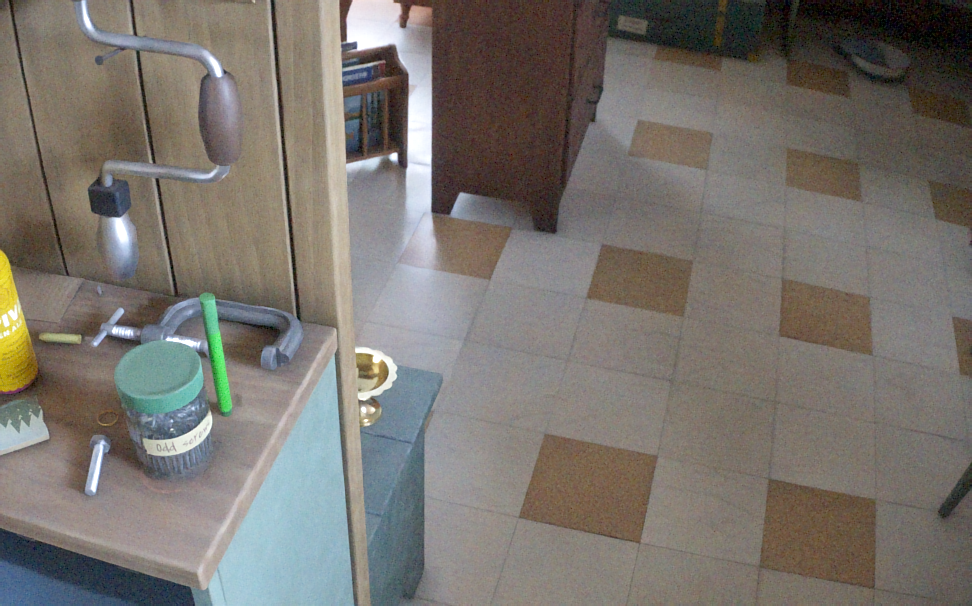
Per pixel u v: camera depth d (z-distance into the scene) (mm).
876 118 3207
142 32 883
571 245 2622
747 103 3230
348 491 1207
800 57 3528
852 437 2127
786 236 2673
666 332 2376
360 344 2339
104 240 966
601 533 1946
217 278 1050
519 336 2362
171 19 867
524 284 2503
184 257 1044
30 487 877
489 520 1970
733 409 2191
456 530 1952
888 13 3789
